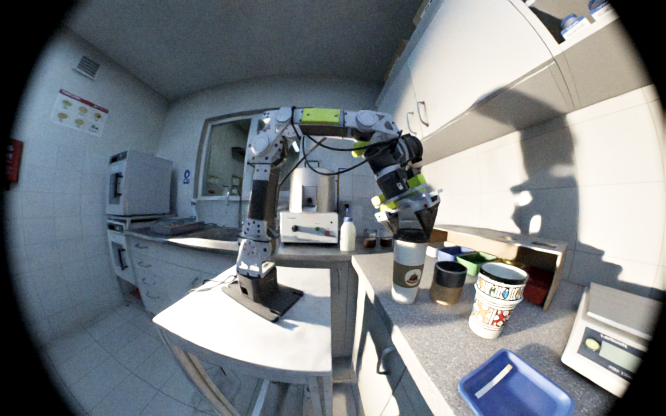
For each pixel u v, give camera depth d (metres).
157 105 0.751
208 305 0.211
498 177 0.398
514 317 0.121
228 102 1.061
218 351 0.120
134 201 0.519
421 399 0.107
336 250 0.668
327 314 0.263
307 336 0.197
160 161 0.746
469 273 0.330
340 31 0.674
